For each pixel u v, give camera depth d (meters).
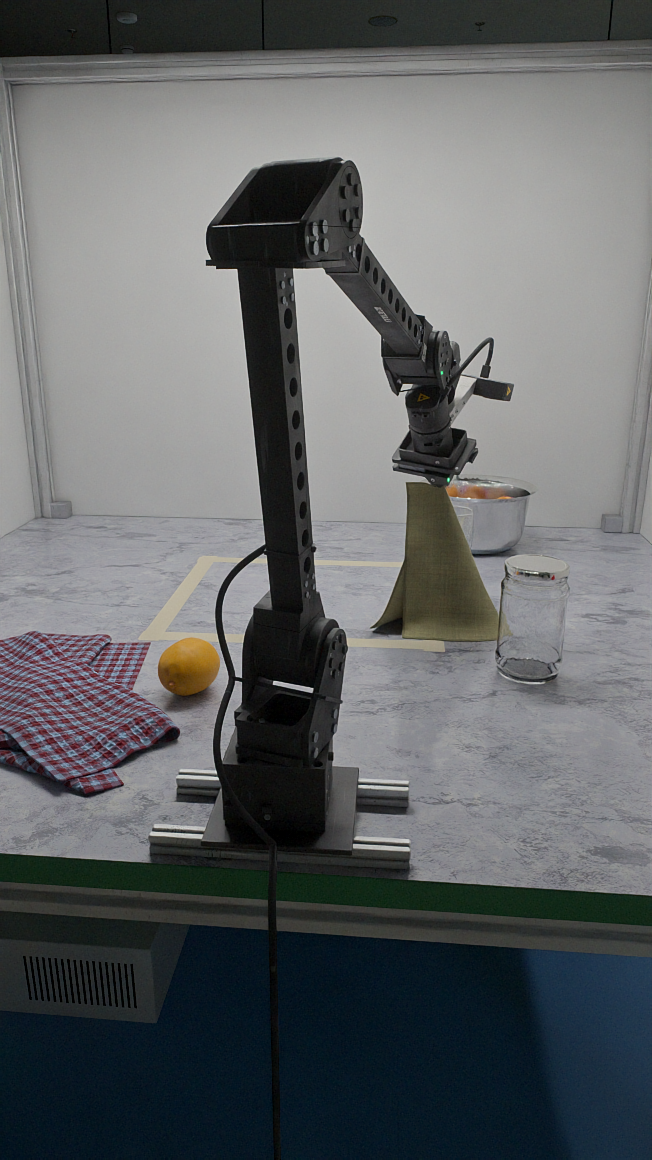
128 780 0.868
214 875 0.737
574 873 0.726
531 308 1.732
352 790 0.805
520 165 1.647
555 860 0.744
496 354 1.769
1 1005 1.267
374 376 1.808
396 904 0.728
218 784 0.834
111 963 1.217
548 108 1.610
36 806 0.823
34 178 1.744
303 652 0.731
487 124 1.629
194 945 1.403
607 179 1.640
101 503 1.967
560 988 1.315
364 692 1.068
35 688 1.026
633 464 1.777
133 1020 1.250
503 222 1.684
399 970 1.350
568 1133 1.084
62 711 0.984
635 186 1.639
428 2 5.350
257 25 5.790
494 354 1.769
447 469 1.122
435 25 5.784
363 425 1.846
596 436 1.804
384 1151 1.060
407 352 0.979
